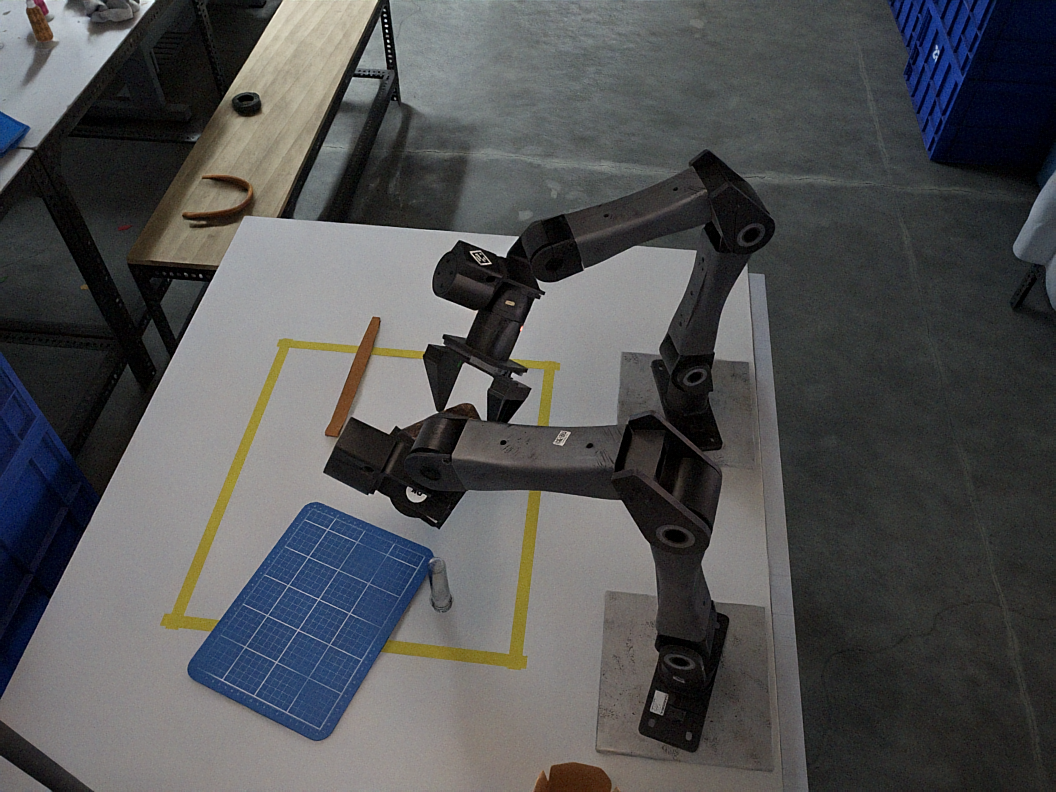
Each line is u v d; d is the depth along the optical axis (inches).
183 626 46.04
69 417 92.55
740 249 43.43
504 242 66.03
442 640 45.63
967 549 82.70
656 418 31.63
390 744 42.19
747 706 42.88
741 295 62.42
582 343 59.33
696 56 140.69
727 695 43.24
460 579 47.90
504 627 46.11
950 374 96.93
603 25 147.08
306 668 44.50
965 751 70.66
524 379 57.24
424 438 34.52
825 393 95.08
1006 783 69.06
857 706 73.03
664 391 55.37
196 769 41.39
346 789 40.85
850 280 106.71
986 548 82.77
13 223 113.19
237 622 46.10
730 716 42.57
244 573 48.08
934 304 104.08
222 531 49.78
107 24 86.20
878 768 69.81
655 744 41.70
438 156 122.82
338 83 101.26
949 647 76.39
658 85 135.01
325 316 60.90
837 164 122.03
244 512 50.60
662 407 55.03
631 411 54.83
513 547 49.20
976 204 116.45
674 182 41.78
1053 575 80.94
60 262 108.33
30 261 108.44
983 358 98.50
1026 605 78.98
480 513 50.63
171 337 89.57
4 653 49.72
